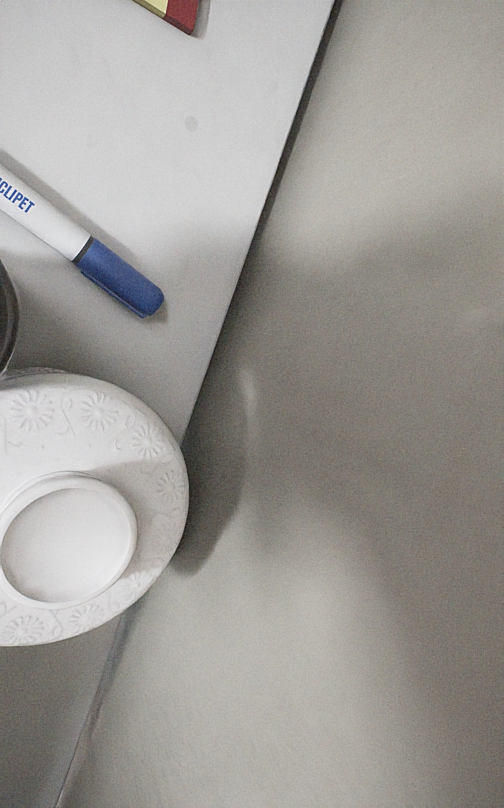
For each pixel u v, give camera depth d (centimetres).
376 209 22.1
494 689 12.4
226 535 24.9
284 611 19.8
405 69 23.2
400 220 20.5
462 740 12.7
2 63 21.9
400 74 23.4
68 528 17.0
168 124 26.1
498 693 12.3
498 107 17.7
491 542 13.6
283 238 28.6
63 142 23.7
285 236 28.5
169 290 27.9
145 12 24.5
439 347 17.0
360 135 24.8
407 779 13.7
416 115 21.5
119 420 18.7
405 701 14.4
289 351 24.8
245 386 27.5
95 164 24.7
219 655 22.5
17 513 15.5
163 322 28.1
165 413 29.3
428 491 15.7
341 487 19.1
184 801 21.7
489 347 15.3
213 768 20.7
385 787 14.1
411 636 14.8
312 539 19.6
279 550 21.1
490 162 17.3
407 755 13.8
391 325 19.2
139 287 25.3
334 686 16.6
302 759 16.9
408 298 18.9
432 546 15.1
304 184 28.3
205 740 21.6
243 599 22.2
